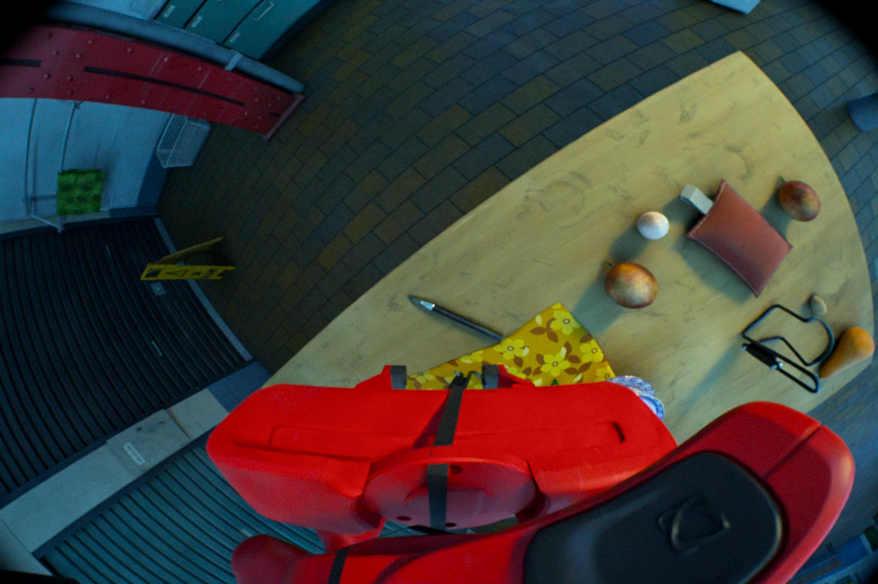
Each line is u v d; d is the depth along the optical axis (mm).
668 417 318
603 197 255
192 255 1460
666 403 313
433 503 74
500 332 354
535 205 283
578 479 69
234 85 693
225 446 71
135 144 1056
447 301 360
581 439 92
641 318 289
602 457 77
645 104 189
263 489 67
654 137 204
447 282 350
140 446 833
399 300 381
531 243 301
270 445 84
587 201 262
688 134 186
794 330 206
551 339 335
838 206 117
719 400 281
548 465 77
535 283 317
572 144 241
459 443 95
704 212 206
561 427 99
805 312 191
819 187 126
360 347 436
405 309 384
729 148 171
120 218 1403
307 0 575
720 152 179
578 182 257
